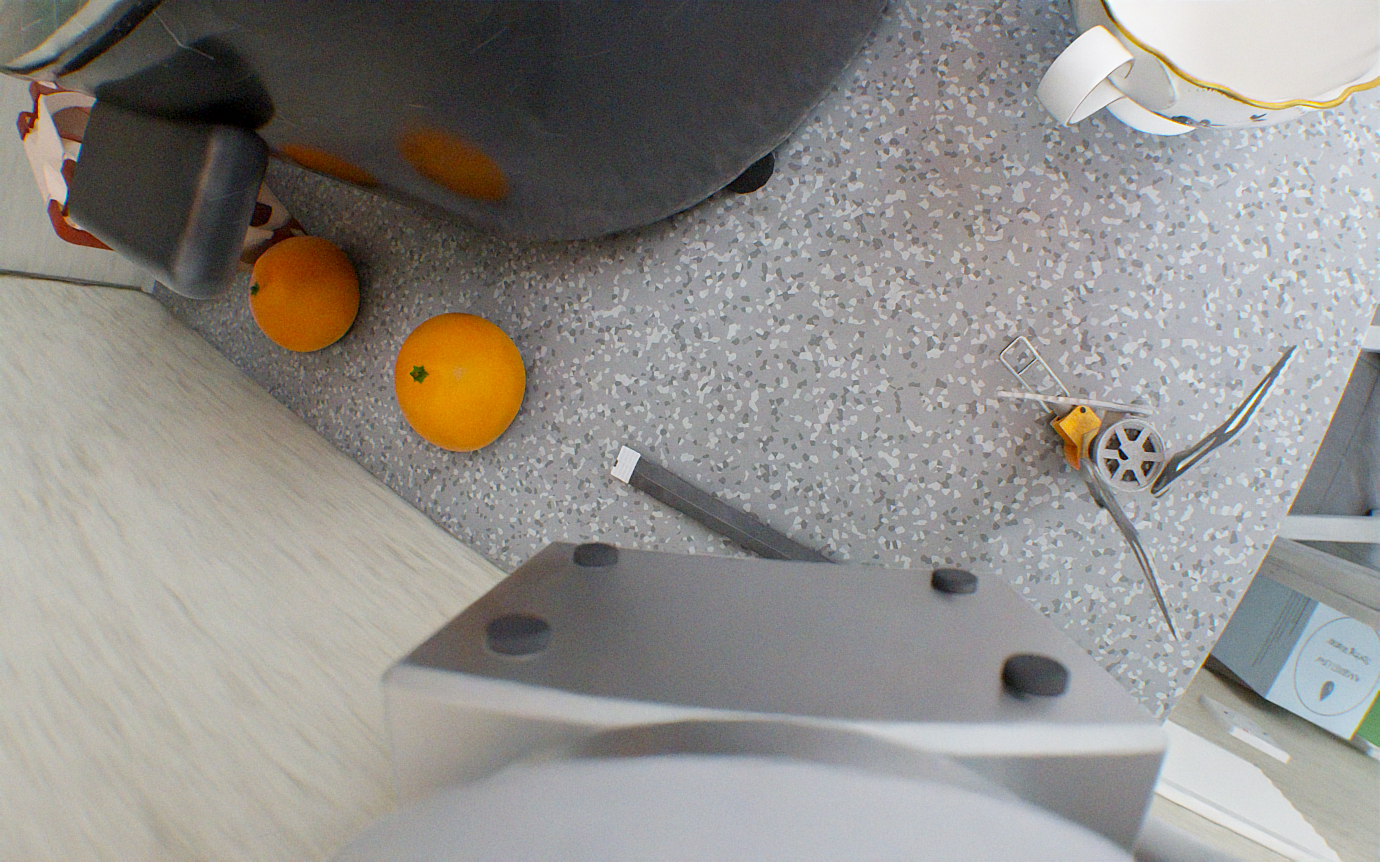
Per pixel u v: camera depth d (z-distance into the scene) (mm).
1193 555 176
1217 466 173
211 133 97
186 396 253
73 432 183
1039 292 189
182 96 88
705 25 121
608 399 237
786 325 215
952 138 194
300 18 76
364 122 109
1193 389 174
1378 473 805
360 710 151
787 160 212
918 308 201
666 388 229
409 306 265
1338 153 152
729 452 223
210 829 98
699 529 228
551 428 245
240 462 230
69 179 173
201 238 101
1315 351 160
